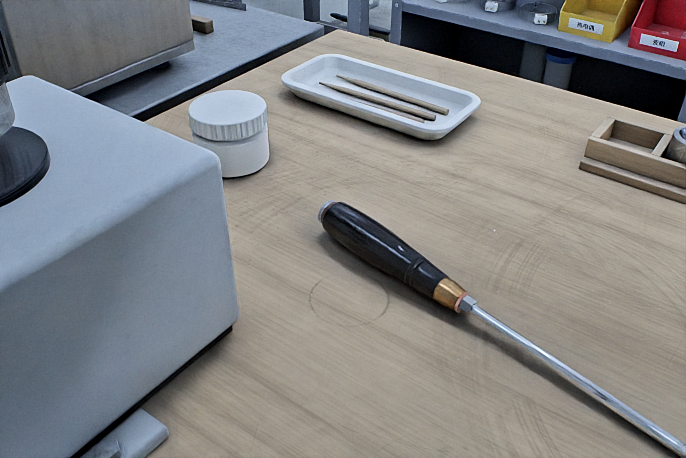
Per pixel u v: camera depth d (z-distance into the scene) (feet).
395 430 1.131
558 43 5.809
